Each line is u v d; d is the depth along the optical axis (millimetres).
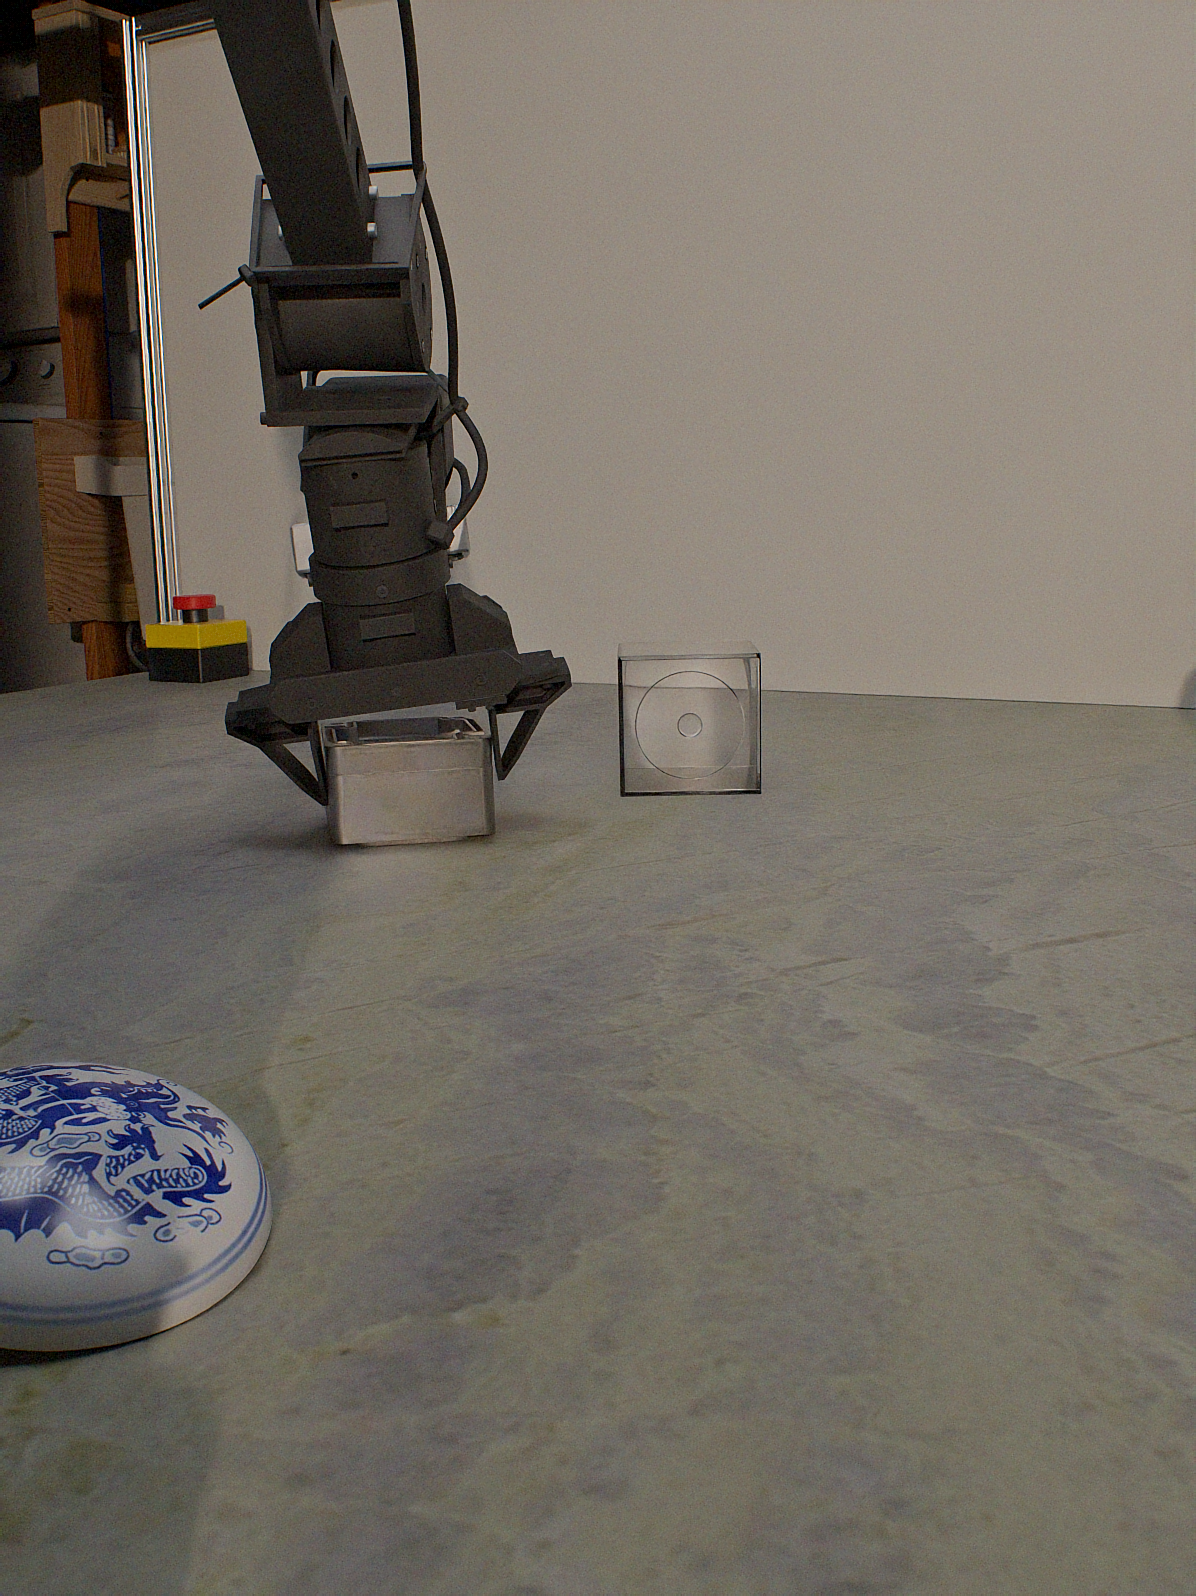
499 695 696
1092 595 1134
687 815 783
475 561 1384
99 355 3100
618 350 1281
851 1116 400
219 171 1443
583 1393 278
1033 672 1165
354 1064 446
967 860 674
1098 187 1080
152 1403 277
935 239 1141
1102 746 961
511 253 1312
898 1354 288
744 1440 262
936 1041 453
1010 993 494
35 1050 462
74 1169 311
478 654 683
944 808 785
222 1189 323
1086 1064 431
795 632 1251
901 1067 433
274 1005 500
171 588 1541
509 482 1353
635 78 1230
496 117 1296
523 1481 252
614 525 1311
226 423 1492
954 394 1156
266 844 740
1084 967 519
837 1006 486
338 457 656
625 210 1255
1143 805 780
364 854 714
